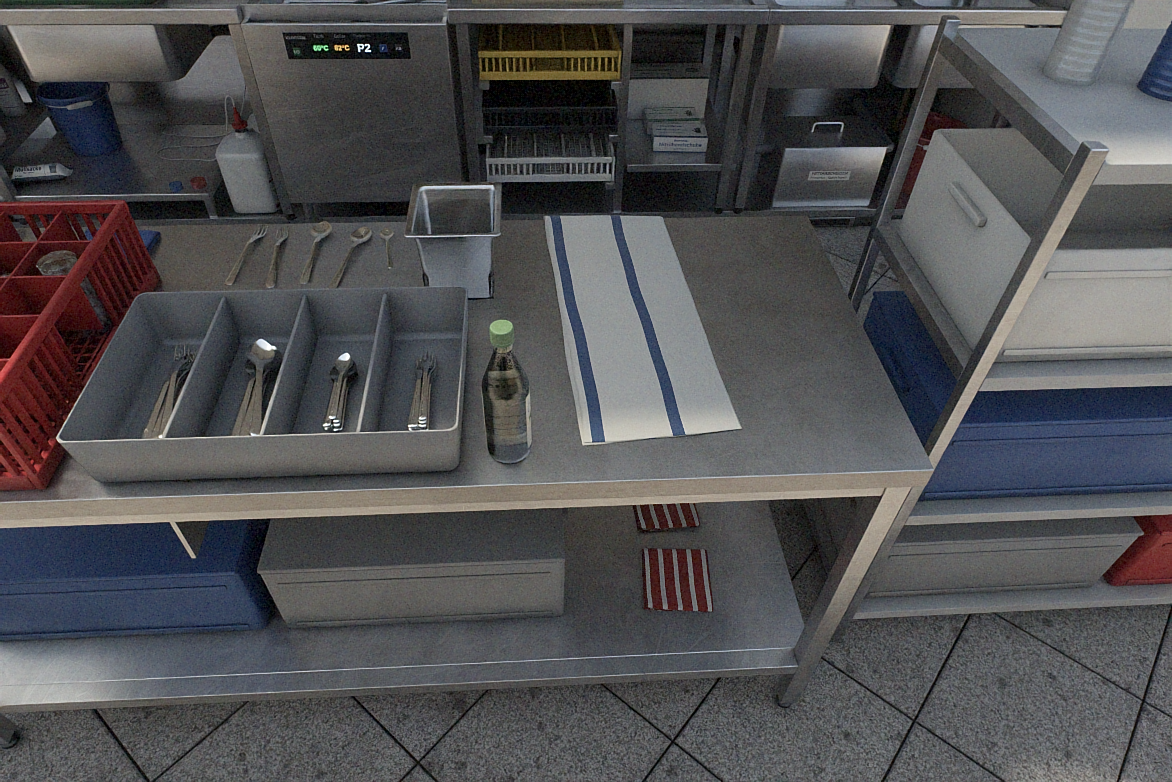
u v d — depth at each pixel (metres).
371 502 1.099
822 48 2.683
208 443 1.016
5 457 1.020
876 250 1.602
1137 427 1.411
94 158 3.085
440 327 1.302
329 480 1.089
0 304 1.134
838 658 1.850
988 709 1.769
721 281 1.446
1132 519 1.705
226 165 2.884
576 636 1.638
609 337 1.320
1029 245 1.082
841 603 1.421
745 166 2.961
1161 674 1.838
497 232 1.278
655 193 3.217
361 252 1.487
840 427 1.184
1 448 1.013
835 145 2.995
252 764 1.646
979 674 1.828
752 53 2.877
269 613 1.650
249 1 2.517
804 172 3.052
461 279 1.353
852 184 3.104
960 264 1.312
